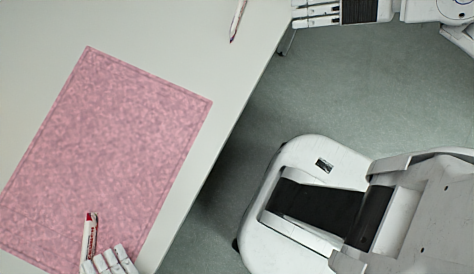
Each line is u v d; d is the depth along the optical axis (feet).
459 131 4.442
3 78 2.109
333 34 4.727
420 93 4.550
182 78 2.115
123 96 2.075
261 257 2.913
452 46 4.698
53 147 2.006
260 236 2.950
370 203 1.615
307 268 2.896
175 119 2.046
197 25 2.192
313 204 2.250
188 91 2.084
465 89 4.566
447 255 0.870
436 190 1.097
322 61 4.640
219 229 4.164
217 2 2.228
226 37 2.175
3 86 2.097
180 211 1.944
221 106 2.078
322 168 3.077
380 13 1.566
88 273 1.574
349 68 4.621
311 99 4.525
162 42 2.166
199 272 4.058
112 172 1.976
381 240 1.389
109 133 2.025
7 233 1.901
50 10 2.209
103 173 1.975
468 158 1.232
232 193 4.257
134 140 2.017
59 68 2.125
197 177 1.985
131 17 2.202
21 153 2.010
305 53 4.664
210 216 4.196
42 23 2.189
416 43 4.704
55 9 2.211
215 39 2.172
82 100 2.068
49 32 2.176
